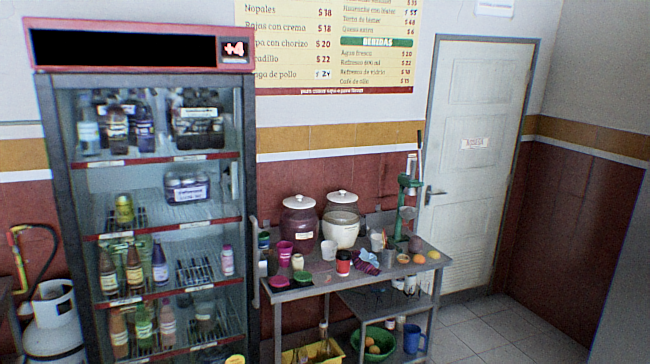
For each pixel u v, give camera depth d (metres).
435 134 2.876
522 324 3.306
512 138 3.180
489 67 2.871
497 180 3.260
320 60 2.379
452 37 2.670
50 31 1.278
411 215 2.488
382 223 2.876
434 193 2.976
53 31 1.281
